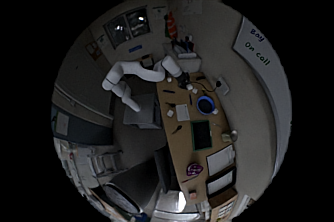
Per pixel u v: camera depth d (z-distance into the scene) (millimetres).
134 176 486
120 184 284
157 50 1552
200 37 438
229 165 396
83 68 371
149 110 837
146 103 872
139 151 1176
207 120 558
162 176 379
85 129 567
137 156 1141
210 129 531
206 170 423
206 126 542
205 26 259
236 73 308
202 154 479
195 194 312
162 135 1265
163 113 617
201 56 632
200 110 570
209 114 587
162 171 407
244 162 279
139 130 1319
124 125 1371
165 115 610
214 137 516
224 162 419
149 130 1310
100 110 1010
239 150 379
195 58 657
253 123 249
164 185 346
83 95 509
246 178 169
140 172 612
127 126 1360
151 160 1112
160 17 541
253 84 197
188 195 336
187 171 427
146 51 1482
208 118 575
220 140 500
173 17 439
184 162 470
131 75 1929
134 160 1110
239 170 308
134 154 1155
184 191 361
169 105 639
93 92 807
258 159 138
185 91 680
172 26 637
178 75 392
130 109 862
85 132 551
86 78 540
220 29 169
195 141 510
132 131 1318
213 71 563
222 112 583
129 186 315
